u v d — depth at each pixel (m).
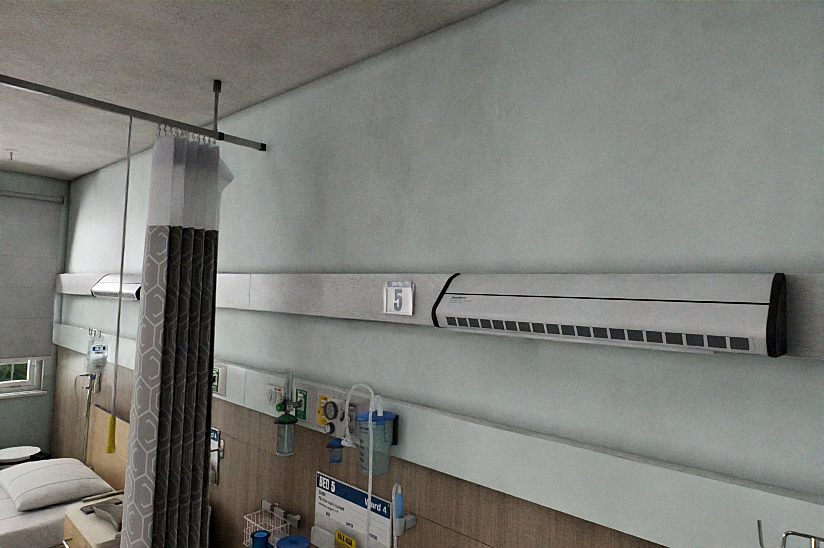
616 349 1.227
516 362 1.405
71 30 1.754
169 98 2.364
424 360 1.625
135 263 3.292
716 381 1.084
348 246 1.904
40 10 1.631
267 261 2.264
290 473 2.033
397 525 1.536
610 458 1.166
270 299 2.130
